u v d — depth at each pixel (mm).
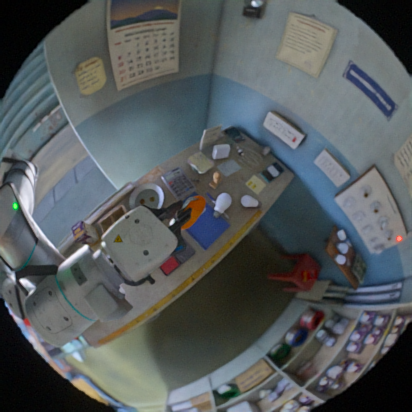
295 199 871
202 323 1024
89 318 90
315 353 420
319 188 672
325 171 551
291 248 1221
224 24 352
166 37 323
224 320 1056
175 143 991
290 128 572
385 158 265
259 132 776
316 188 689
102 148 570
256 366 570
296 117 543
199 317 1053
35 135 275
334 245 613
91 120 418
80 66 190
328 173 543
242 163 730
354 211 496
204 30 373
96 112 412
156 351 788
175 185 613
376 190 343
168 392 412
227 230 565
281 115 597
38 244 88
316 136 522
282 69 414
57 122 375
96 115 422
